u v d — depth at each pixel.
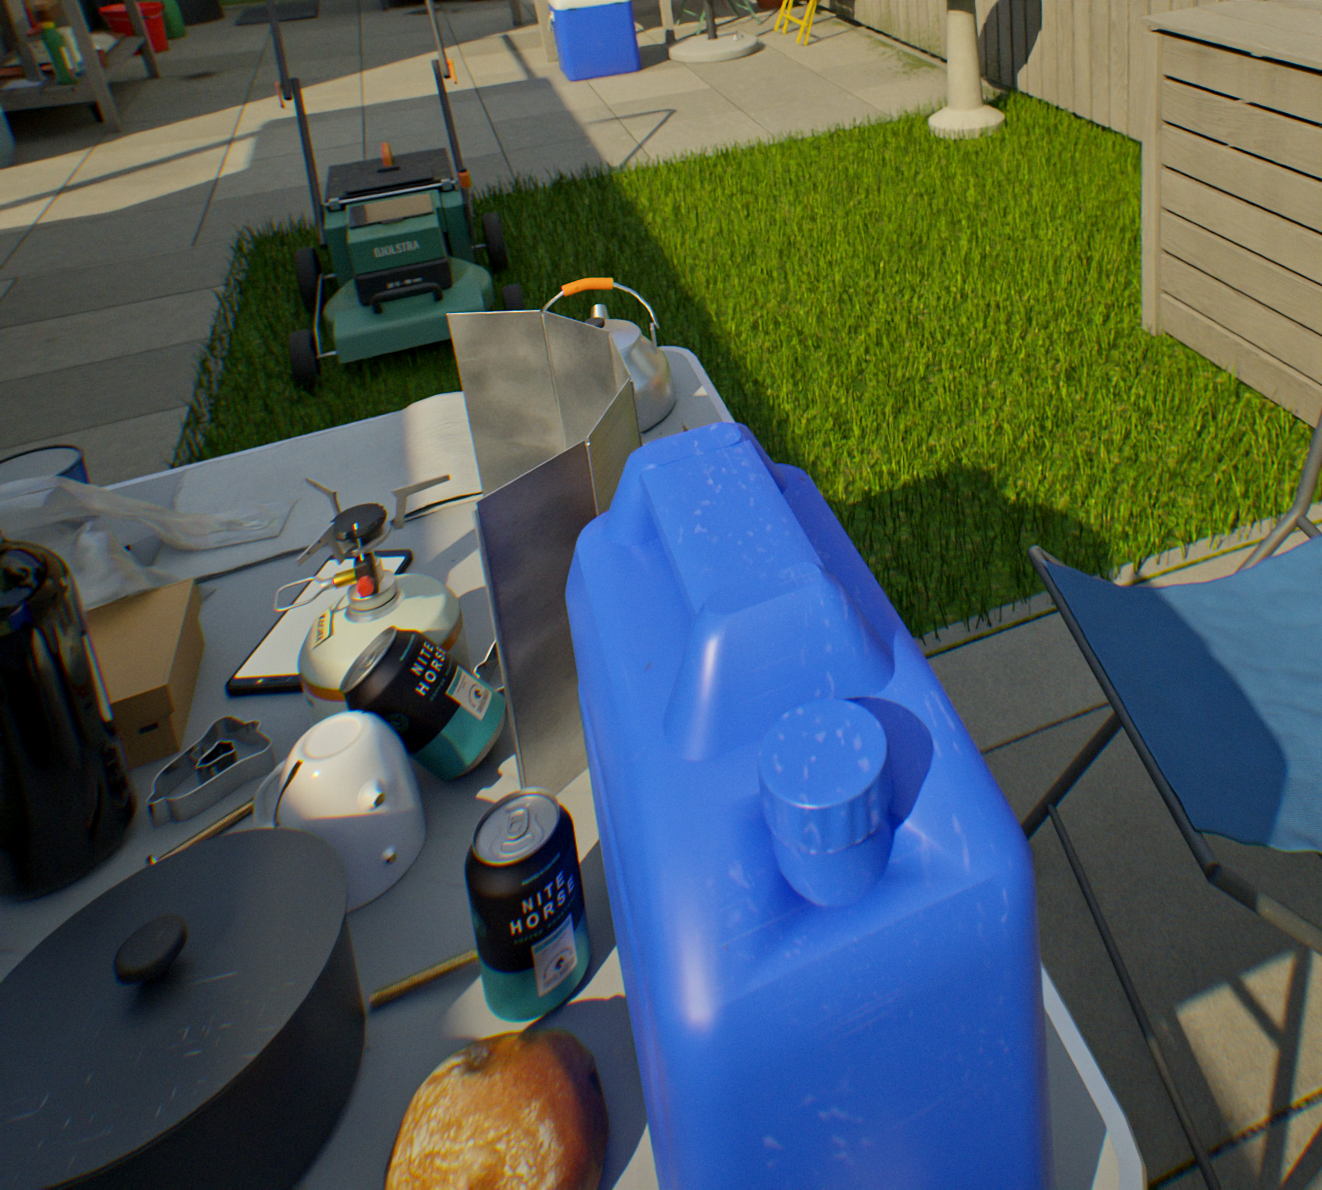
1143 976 1.427
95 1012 0.636
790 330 3.028
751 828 0.501
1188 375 2.649
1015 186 3.834
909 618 1.958
